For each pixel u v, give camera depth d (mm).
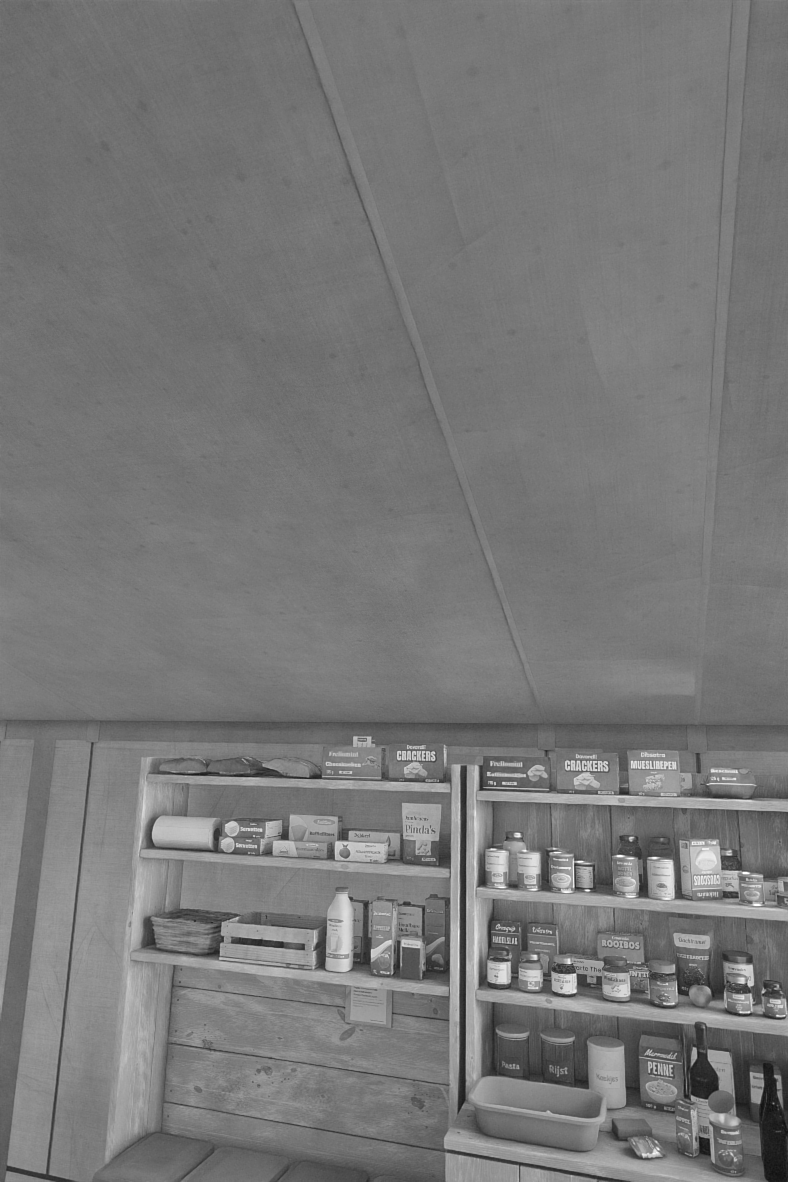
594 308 1280
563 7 928
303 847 2685
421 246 1226
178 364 1481
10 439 1734
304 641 2430
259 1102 2777
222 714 3130
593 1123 2005
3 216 1253
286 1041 2793
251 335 1410
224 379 1504
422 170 1120
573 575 1960
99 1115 3021
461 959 2436
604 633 2190
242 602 2258
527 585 2033
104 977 3140
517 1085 2248
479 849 2518
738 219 1127
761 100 990
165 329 1413
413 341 1391
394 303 1328
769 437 1477
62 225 1254
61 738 3440
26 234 1276
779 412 1420
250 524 1910
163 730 3292
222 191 1184
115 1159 2574
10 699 3299
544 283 1252
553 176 1102
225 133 1109
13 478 1854
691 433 1498
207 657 2632
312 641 2425
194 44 1014
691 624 2102
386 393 1505
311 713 2988
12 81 1075
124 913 3172
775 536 1722
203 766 2835
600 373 1394
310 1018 2784
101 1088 3043
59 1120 3067
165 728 3291
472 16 948
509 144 1072
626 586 1973
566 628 2198
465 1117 2204
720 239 1156
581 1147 2015
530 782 2508
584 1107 2180
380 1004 2715
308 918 2828
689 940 2401
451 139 1076
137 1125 2742
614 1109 2281
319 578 2096
